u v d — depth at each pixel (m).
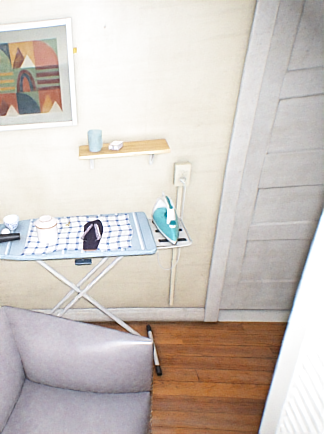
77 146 1.859
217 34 1.568
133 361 1.437
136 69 1.654
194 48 1.599
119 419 1.434
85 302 2.424
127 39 1.597
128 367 1.446
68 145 1.860
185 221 2.042
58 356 1.493
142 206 2.012
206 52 1.604
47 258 1.703
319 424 0.576
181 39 1.584
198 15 1.538
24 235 1.865
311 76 1.705
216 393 1.994
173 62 1.631
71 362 1.477
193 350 2.227
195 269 2.211
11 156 1.915
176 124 1.767
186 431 1.846
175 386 2.044
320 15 1.599
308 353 0.590
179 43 1.592
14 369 1.509
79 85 1.706
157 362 2.149
